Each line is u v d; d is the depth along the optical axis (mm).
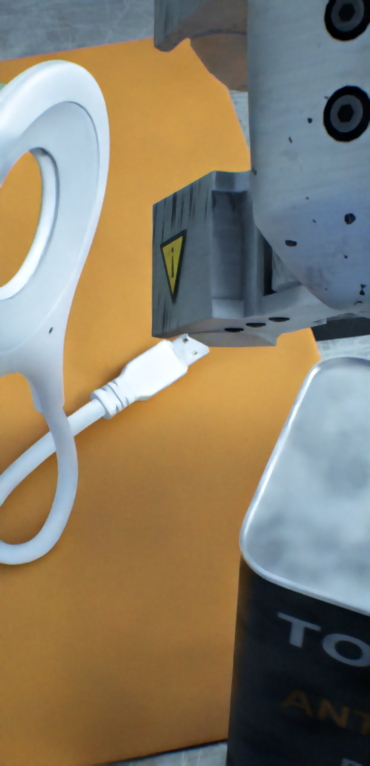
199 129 685
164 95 700
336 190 221
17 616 534
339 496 334
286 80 227
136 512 559
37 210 656
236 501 561
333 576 322
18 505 563
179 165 671
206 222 261
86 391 595
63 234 476
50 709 512
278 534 328
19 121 411
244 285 259
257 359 603
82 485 567
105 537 553
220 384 595
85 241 484
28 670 521
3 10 745
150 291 626
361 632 324
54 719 509
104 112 463
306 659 343
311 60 224
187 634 528
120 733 506
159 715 509
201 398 591
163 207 284
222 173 259
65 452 537
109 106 696
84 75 441
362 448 342
